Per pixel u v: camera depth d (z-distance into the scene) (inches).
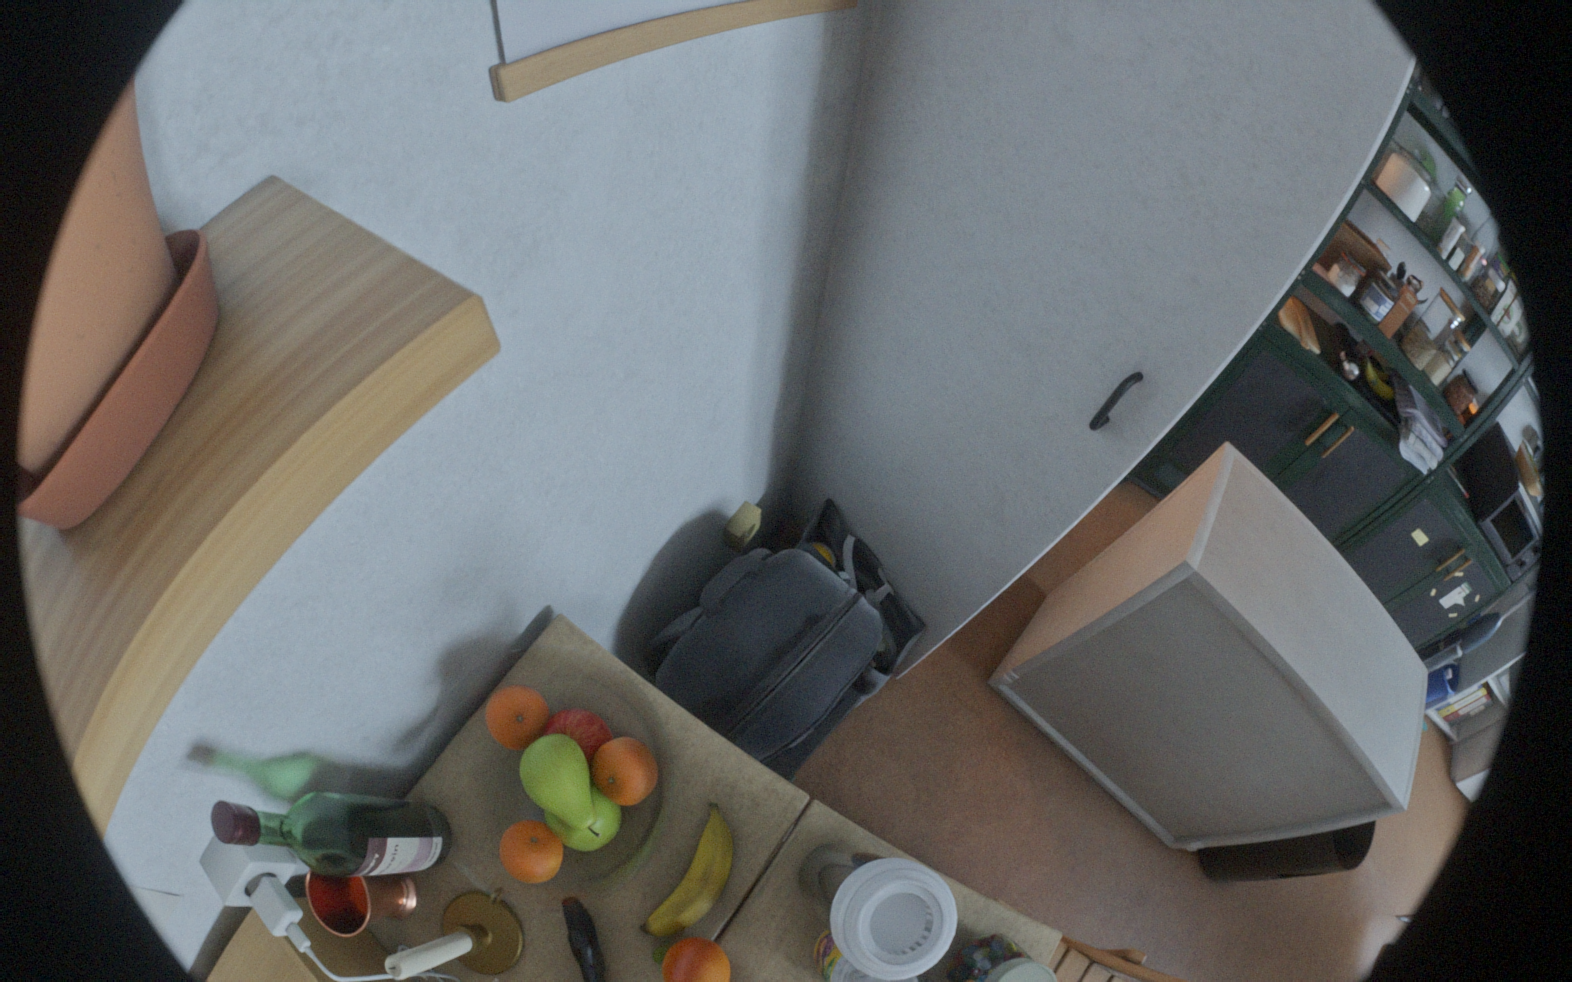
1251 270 12.40
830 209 28.59
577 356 17.54
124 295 2.58
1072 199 17.16
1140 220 15.17
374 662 15.02
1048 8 13.60
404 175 8.96
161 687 2.60
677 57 13.38
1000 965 14.20
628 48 11.24
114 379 2.70
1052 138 16.56
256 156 5.86
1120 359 18.37
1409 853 34.83
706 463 32.67
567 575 24.49
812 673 29.19
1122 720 39.83
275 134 5.96
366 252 4.85
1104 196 15.95
